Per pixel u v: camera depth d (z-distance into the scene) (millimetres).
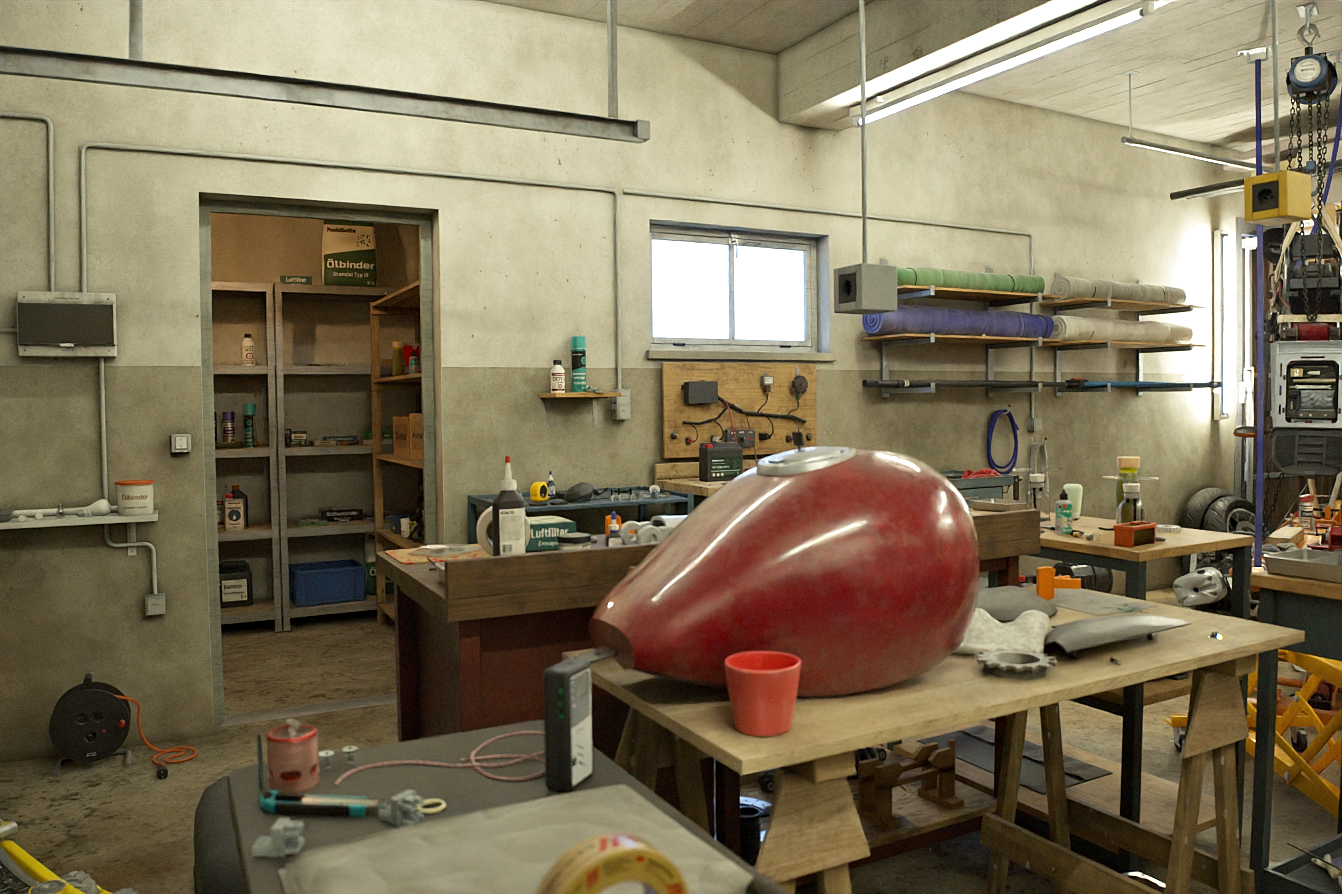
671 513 4335
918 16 3774
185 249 3482
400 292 4703
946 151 5160
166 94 3433
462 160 3949
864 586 1431
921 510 1493
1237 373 6430
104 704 3218
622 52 4267
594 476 4263
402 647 2244
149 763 3277
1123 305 5528
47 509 3264
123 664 3422
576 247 4193
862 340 4927
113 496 3396
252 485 5497
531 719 1887
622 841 789
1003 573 2437
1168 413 6096
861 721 1376
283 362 5557
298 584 5303
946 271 4934
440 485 3992
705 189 4480
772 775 2537
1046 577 2182
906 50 3844
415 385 5443
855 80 4132
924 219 5099
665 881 791
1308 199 2290
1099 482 5802
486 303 4015
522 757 1330
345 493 5740
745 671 1305
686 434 4421
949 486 1574
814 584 1424
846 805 1404
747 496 1564
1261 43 4418
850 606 1428
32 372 3267
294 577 5366
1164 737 3431
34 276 3259
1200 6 4005
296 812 1138
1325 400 3913
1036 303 5506
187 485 3509
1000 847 2156
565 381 4188
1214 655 1697
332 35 3696
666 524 2194
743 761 1235
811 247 4893
